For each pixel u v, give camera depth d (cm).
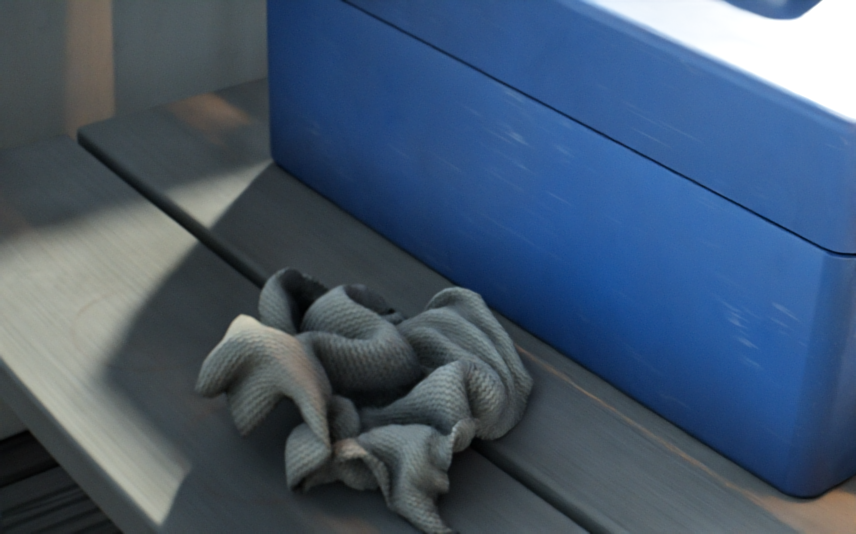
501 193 68.0
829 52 61.1
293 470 56.3
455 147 69.2
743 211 59.2
